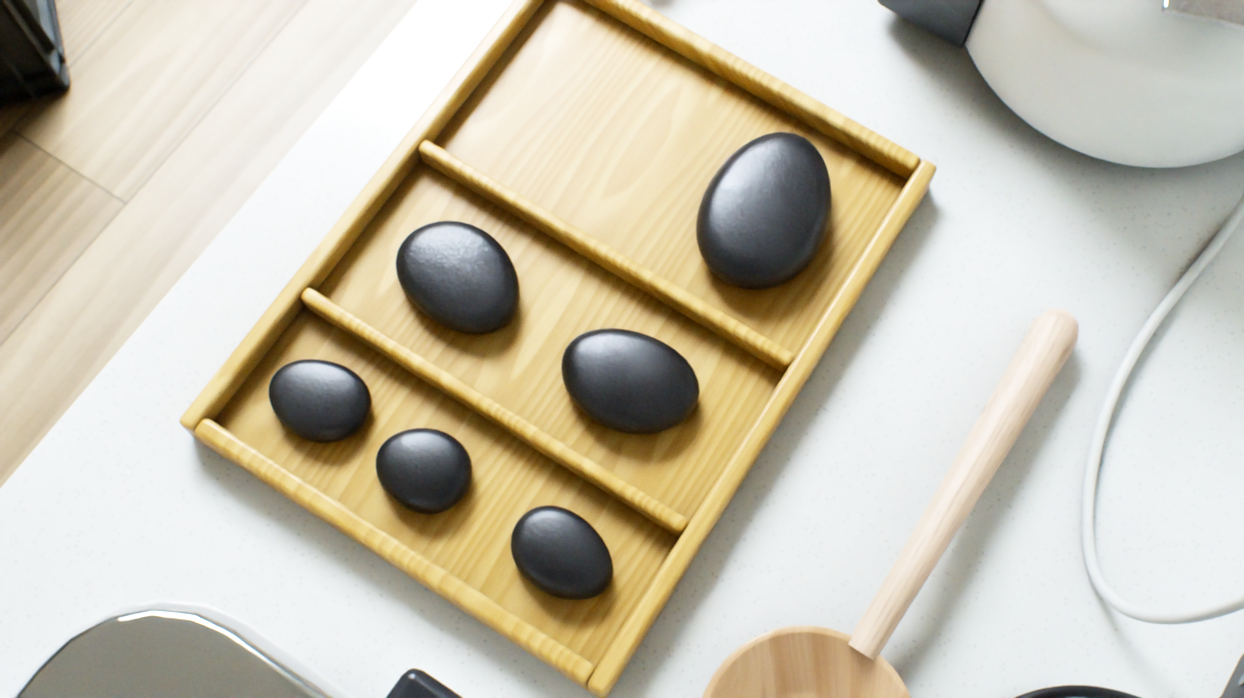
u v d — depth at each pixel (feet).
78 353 5.527
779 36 2.693
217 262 2.491
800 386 2.381
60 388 5.475
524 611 2.272
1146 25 2.258
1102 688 2.183
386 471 2.291
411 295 2.402
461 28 2.674
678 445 2.377
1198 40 2.253
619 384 2.337
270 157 5.852
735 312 2.464
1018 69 2.497
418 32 2.668
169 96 5.934
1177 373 2.482
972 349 2.484
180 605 1.633
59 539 2.312
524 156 2.556
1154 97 2.354
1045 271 2.541
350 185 2.552
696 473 2.361
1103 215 2.584
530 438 2.321
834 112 2.549
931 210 2.576
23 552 2.302
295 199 2.539
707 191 2.470
